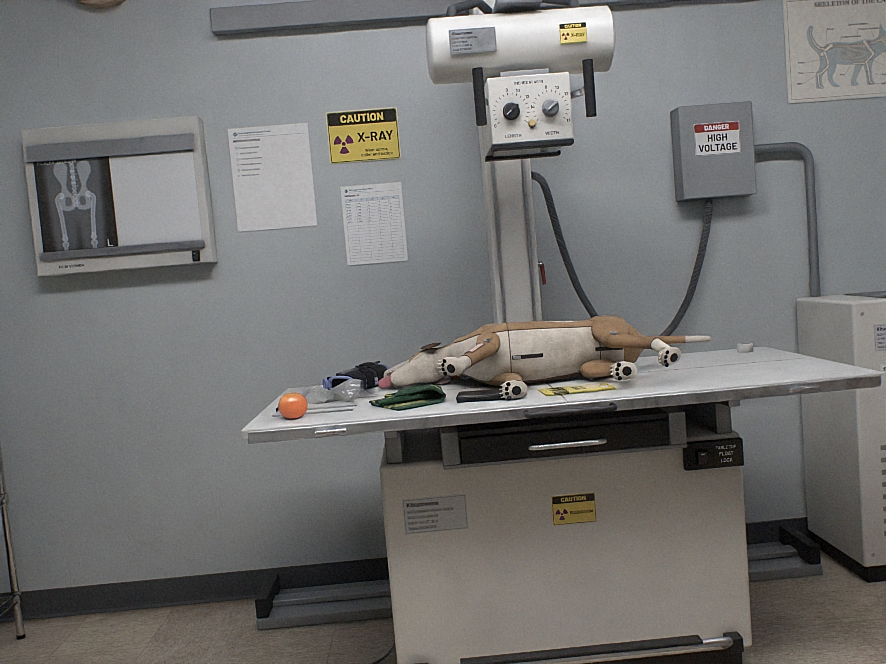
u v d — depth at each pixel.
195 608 2.974
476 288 2.986
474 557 2.105
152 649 2.660
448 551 2.101
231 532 3.016
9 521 2.806
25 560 2.994
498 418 1.924
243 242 2.942
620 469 2.103
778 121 2.985
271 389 2.984
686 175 2.886
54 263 2.848
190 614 2.923
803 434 3.041
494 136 2.119
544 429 2.040
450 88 2.931
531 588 2.117
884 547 2.679
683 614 2.138
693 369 2.278
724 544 2.128
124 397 2.965
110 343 2.949
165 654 2.616
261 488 3.008
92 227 2.840
